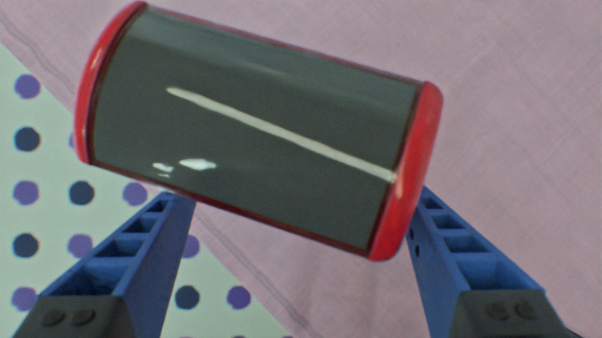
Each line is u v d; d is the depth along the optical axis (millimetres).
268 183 90
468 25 275
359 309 271
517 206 279
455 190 275
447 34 274
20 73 256
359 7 270
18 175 256
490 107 277
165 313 126
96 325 90
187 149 92
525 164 279
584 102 282
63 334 88
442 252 112
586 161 282
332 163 87
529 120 279
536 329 89
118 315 95
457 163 276
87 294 110
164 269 125
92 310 92
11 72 256
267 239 266
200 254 264
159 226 124
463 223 125
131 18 98
